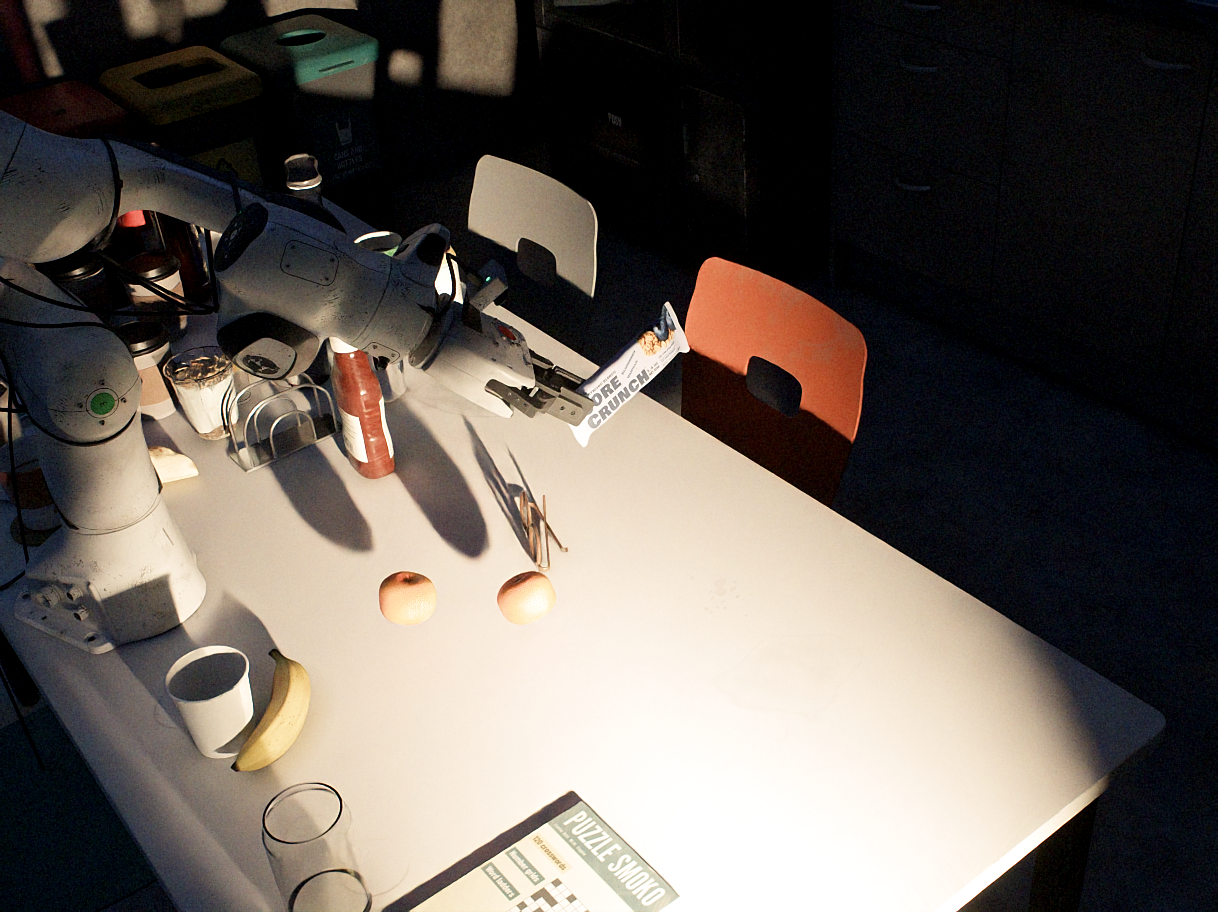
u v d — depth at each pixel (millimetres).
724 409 2182
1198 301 2782
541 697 1454
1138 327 2925
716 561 1615
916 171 3256
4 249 1160
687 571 1604
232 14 3890
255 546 1705
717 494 1722
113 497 1489
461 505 1743
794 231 3610
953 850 1255
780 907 1219
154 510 1540
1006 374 3258
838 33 3280
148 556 1547
